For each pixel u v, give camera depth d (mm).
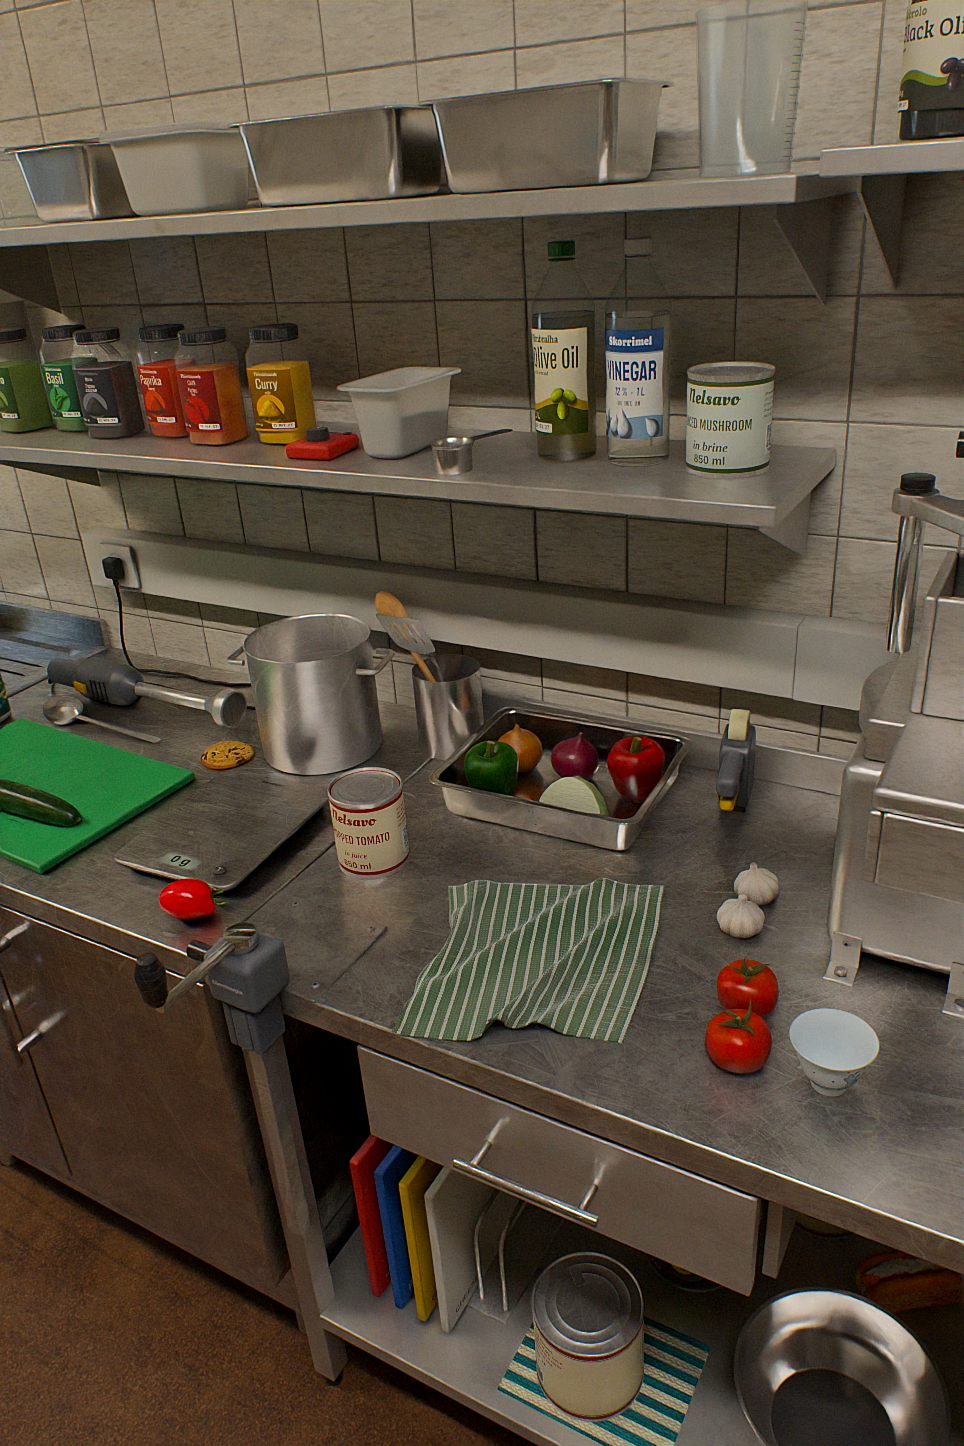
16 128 1782
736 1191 1006
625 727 1630
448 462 1336
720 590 1508
